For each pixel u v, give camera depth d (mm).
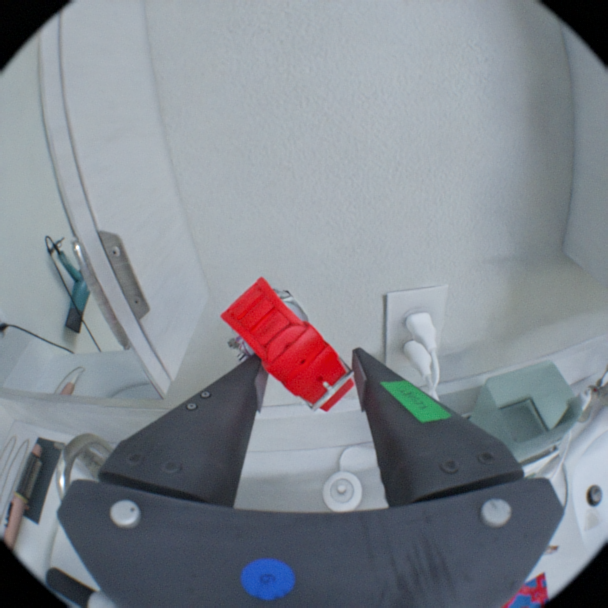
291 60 175
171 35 150
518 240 262
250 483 397
